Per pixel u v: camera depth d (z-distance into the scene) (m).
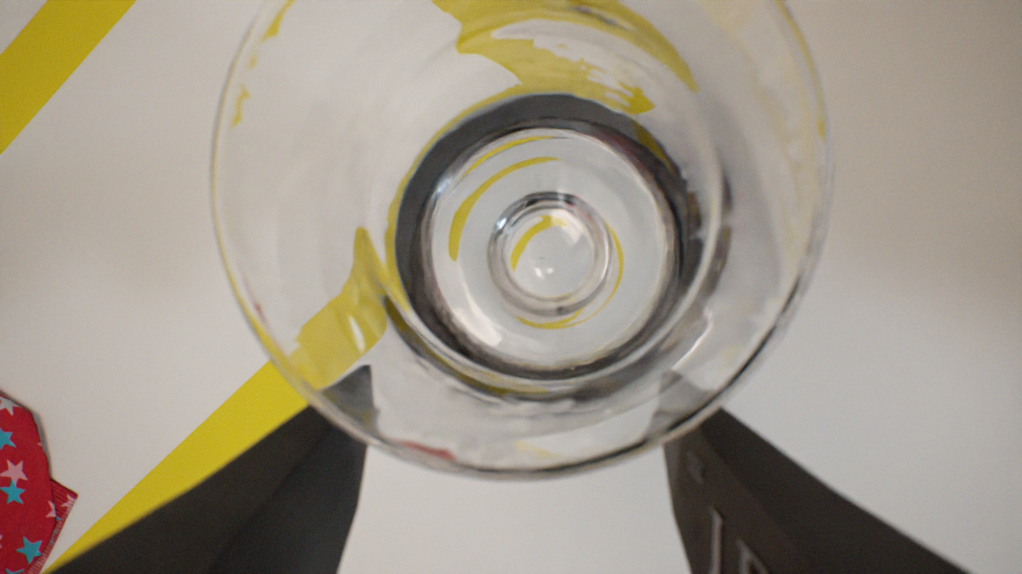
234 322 0.421
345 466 0.110
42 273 0.425
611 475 0.418
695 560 0.108
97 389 0.432
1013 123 0.377
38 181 0.418
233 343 0.423
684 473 0.110
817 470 0.409
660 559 0.423
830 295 0.396
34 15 0.405
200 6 0.398
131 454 0.437
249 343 0.422
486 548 0.429
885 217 0.388
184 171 0.411
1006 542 0.407
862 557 0.077
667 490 0.417
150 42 0.402
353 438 0.113
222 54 0.401
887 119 0.381
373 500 0.430
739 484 0.091
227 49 0.400
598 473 0.418
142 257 0.419
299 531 0.096
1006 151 0.379
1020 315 0.390
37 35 0.406
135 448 0.436
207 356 0.425
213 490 0.088
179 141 0.409
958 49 0.374
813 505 0.086
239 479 0.091
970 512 0.407
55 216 0.420
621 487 0.418
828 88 0.381
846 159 0.385
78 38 0.405
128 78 0.406
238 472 0.092
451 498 0.426
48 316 0.428
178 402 0.430
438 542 0.431
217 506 0.085
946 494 0.406
